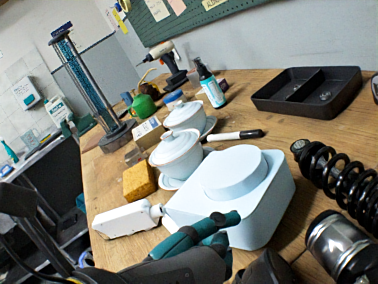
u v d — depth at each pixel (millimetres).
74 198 2426
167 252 175
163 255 173
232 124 616
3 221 1619
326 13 506
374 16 403
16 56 1999
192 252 178
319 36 568
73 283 130
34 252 2030
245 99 701
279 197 291
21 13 1935
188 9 950
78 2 2129
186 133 492
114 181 676
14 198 128
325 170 278
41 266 1797
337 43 533
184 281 159
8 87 2012
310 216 295
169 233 402
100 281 125
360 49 485
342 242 193
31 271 117
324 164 310
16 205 128
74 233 1956
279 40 700
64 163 2340
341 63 559
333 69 521
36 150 1812
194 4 894
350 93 442
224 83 833
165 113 955
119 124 913
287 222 308
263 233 267
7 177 1650
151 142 745
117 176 694
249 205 263
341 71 505
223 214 221
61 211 2391
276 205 286
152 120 811
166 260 169
